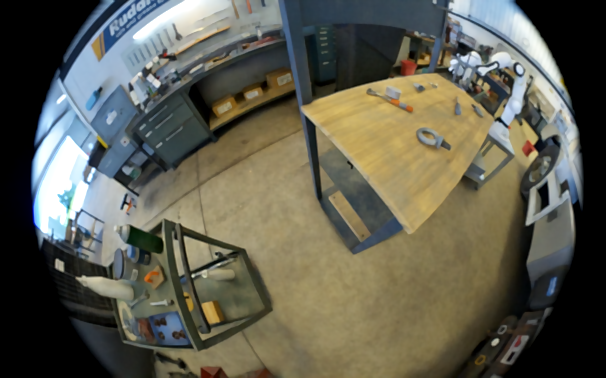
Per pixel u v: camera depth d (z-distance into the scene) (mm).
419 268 891
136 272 307
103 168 902
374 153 368
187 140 1574
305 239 1135
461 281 726
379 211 660
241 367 599
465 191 1099
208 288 813
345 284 938
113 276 294
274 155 1573
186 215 1350
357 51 1081
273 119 1886
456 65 592
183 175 1644
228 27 1173
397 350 586
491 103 1458
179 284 320
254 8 1128
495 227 824
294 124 1780
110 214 1580
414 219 276
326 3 241
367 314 800
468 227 931
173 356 516
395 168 341
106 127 907
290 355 683
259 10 1182
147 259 338
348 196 716
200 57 1331
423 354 489
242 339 755
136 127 983
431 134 369
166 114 1177
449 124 401
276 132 1748
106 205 1765
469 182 1134
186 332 226
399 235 1047
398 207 295
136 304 250
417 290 810
